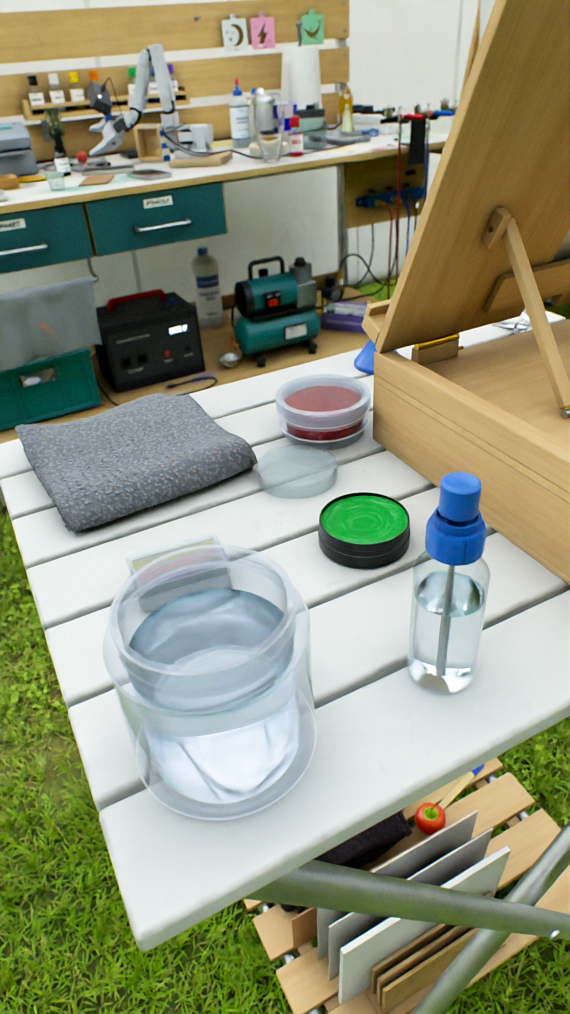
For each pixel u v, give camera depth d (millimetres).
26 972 895
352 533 424
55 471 506
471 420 428
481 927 482
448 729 318
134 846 281
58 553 451
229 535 455
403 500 476
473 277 478
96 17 1885
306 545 441
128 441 535
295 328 2030
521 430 395
